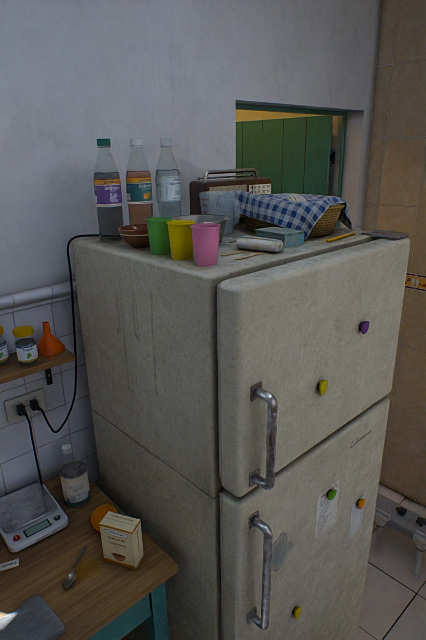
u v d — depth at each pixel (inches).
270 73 66.71
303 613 50.97
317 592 52.17
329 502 48.36
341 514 51.32
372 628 73.54
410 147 82.73
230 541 39.17
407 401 95.71
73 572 43.65
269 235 42.86
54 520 49.05
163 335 38.92
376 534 86.44
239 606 41.19
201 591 45.22
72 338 55.00
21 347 46.01
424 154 81.28
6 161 45.54
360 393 47.09
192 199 53.73
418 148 81.76
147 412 44.25
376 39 82.16
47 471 57.05
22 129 45.82
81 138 50.14
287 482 41.38
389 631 73.05
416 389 93.50
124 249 42.47
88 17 47.46
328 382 42.02
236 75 62.55
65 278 52.85
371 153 88.33
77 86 48.46
